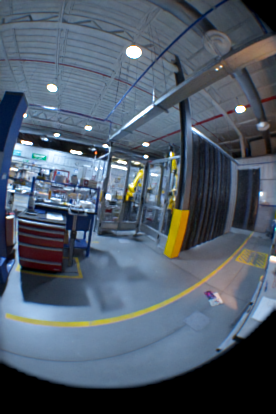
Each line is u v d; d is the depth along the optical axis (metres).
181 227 2.246
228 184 3.358
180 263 1.930
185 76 2.892
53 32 2.425
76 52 3.414
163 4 0.773
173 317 0.679
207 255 2.074
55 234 1.444
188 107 2.589
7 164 1.320
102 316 0.791
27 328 0.398
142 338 0.464
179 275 1.534
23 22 1.371
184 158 2.579
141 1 1.226
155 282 1.426
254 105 1.924
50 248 1.381
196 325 0.435
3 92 5.510
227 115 3.729
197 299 0.863
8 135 1.193
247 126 4.325
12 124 1.220
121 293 1.204
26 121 10.048
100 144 10.643
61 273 1.451
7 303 0.587
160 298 1.058
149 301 1.027
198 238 2.648
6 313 0.454
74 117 8.622
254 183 3.423
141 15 1.710
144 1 1.208
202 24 0.842
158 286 1.322
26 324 0.441
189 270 1.632
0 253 1.103
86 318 0.737
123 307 0.945
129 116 7.707
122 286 1.353
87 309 0.874
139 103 6.053
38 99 6.626
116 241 3.006
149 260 2.132
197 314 0.598
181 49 2.490
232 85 2.657
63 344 0.347
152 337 0.456
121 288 1.308
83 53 3.464
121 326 0.652
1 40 1.700
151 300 1.042
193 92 1.135
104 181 3.396
